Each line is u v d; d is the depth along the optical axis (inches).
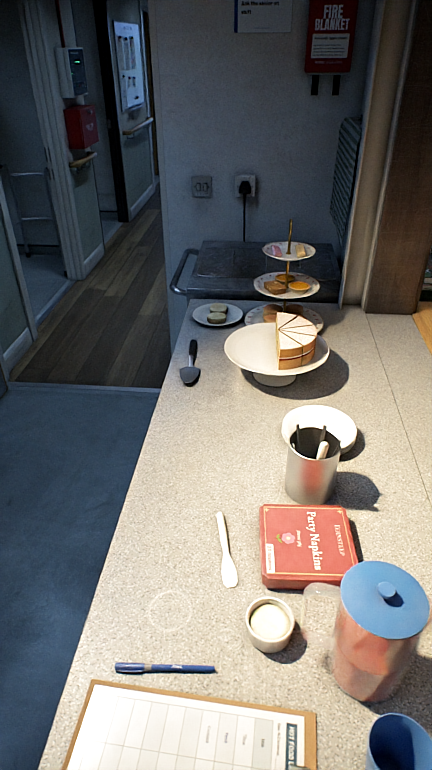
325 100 77.69
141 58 230.80
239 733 26.26
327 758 25.47
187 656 29.77
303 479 37.97
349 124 70.46
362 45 73.39
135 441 100.09
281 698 27.82
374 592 25.49
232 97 78.60
